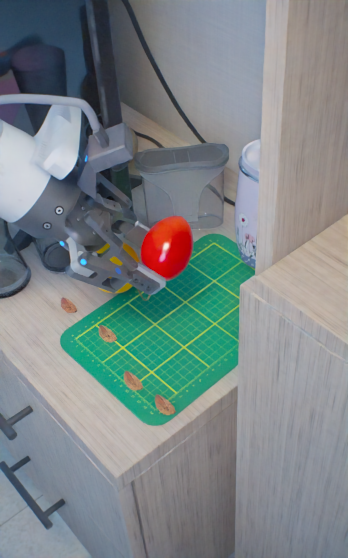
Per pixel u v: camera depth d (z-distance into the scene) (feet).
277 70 1.424
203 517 2.973
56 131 1.859
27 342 2.699
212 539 3.195
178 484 2.621
